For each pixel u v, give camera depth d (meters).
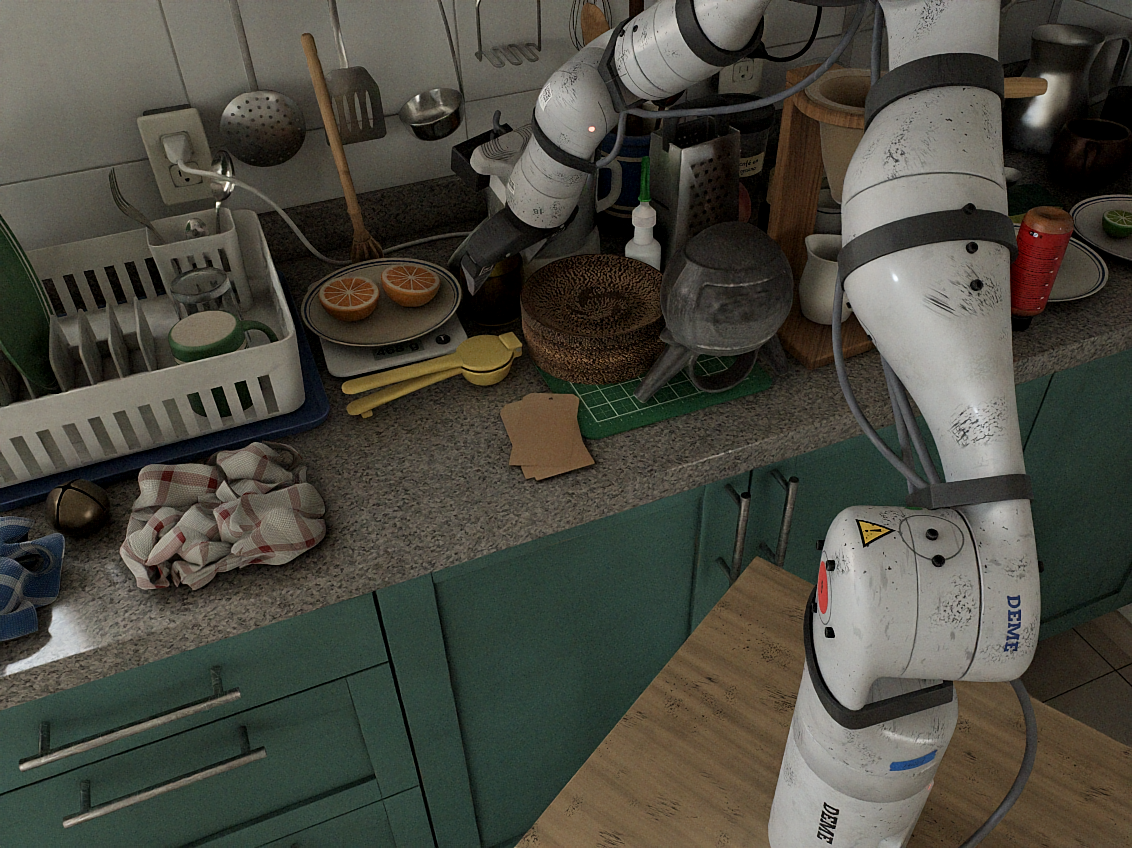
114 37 1.094
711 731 0.766
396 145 1.303
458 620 1.063
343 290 1.146
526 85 1.324
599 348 1.044
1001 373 0.496
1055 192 1.416
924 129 0.525
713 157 1.128
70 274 1.217
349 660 1.020
